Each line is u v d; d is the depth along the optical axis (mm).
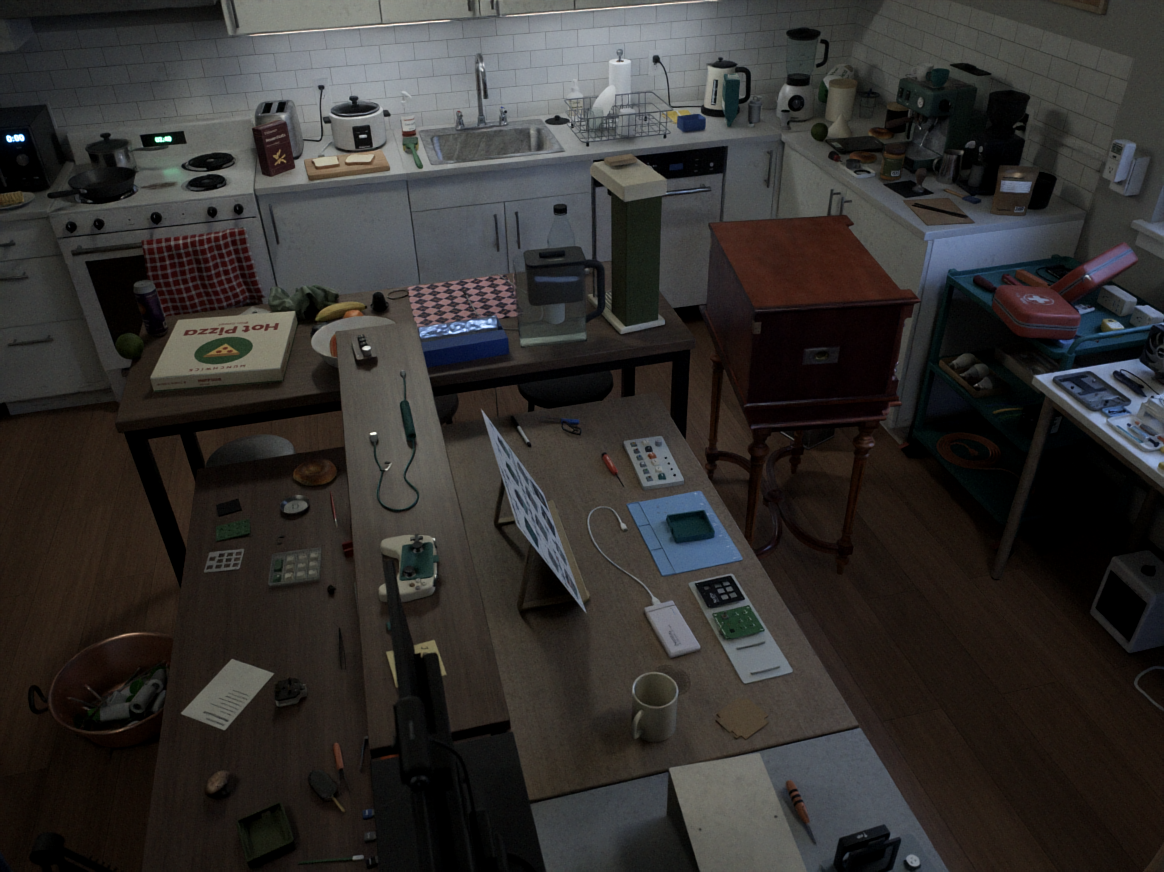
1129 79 3067
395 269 4096
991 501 3269
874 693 2749
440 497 1772
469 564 1617
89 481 3704
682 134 4179
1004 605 3026
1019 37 3524
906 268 3394
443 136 4260
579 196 4112
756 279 2686
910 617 2993
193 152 4147
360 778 1670
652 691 1728
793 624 1919
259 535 2224
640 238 2510
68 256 3691
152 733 2654
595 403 2624
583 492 2295
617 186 2441
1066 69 3323
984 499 3279
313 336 2533
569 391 2943
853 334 2623
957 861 2319
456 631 1489
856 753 1662
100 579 3237
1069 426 3103
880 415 2693
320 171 3828
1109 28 3113
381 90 4253
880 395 2747
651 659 1852
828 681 1796
